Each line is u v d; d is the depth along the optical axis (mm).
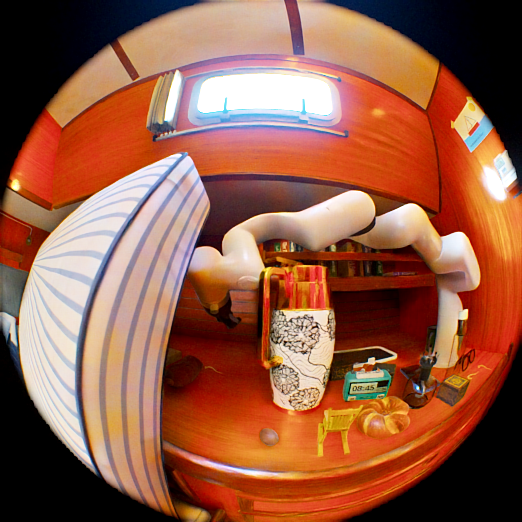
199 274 271
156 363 119
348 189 444
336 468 63
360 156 381
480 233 188
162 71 225
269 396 294
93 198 173
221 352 570
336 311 763
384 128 328
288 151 391
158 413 97
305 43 165
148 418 81
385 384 212
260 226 349
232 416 215
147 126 284
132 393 77
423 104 209
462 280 206
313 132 365
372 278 538
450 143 203
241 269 276
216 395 282
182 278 183
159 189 135
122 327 89
